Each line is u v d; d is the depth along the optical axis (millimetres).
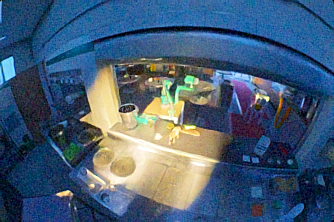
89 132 1426
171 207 727
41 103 2045
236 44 543
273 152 895
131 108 1345
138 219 630
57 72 1295
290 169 725
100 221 941
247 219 528
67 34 915
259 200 637
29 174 1243
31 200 348
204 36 592
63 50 1057
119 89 5343
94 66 986
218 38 568
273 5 306
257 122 2988
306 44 302
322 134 426
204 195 790
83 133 1401
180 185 889
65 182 1461
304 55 389
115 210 670
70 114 1309
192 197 786
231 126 2910
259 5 353
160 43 702
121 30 724
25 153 1611
